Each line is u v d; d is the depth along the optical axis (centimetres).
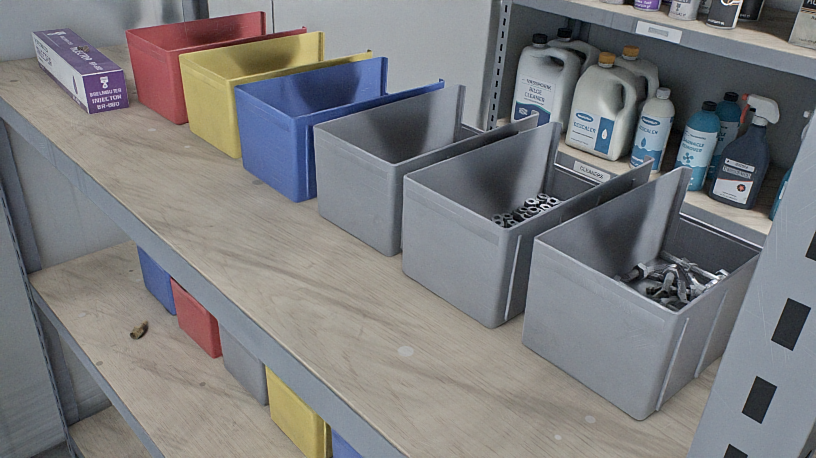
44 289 135.5
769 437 28.0
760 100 169.0
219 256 71.8
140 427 106.9
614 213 64.1
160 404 110.9
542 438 52.5
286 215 79.8
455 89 89.1
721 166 179.3
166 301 129.9
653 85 200.5
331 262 71.8
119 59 125.8
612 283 51.7
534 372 58.8
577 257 62.6
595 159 202.7
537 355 60.7
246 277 68.7
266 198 83.1
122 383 114.5
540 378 58.2
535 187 82.0
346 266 71.3
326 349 60.0
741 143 174.3
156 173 87.4
